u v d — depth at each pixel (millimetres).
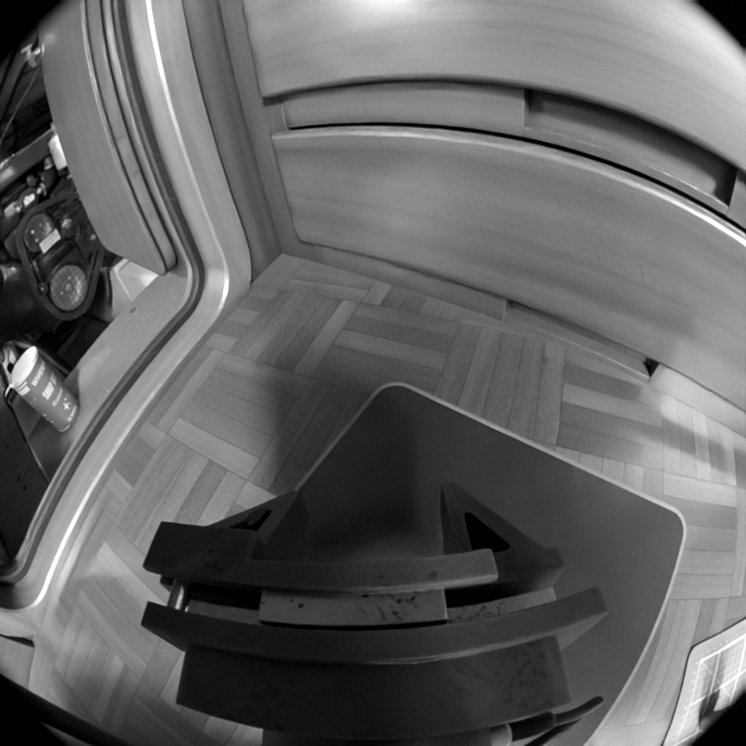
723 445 224
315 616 59
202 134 291
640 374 291
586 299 263
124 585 212
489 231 278
